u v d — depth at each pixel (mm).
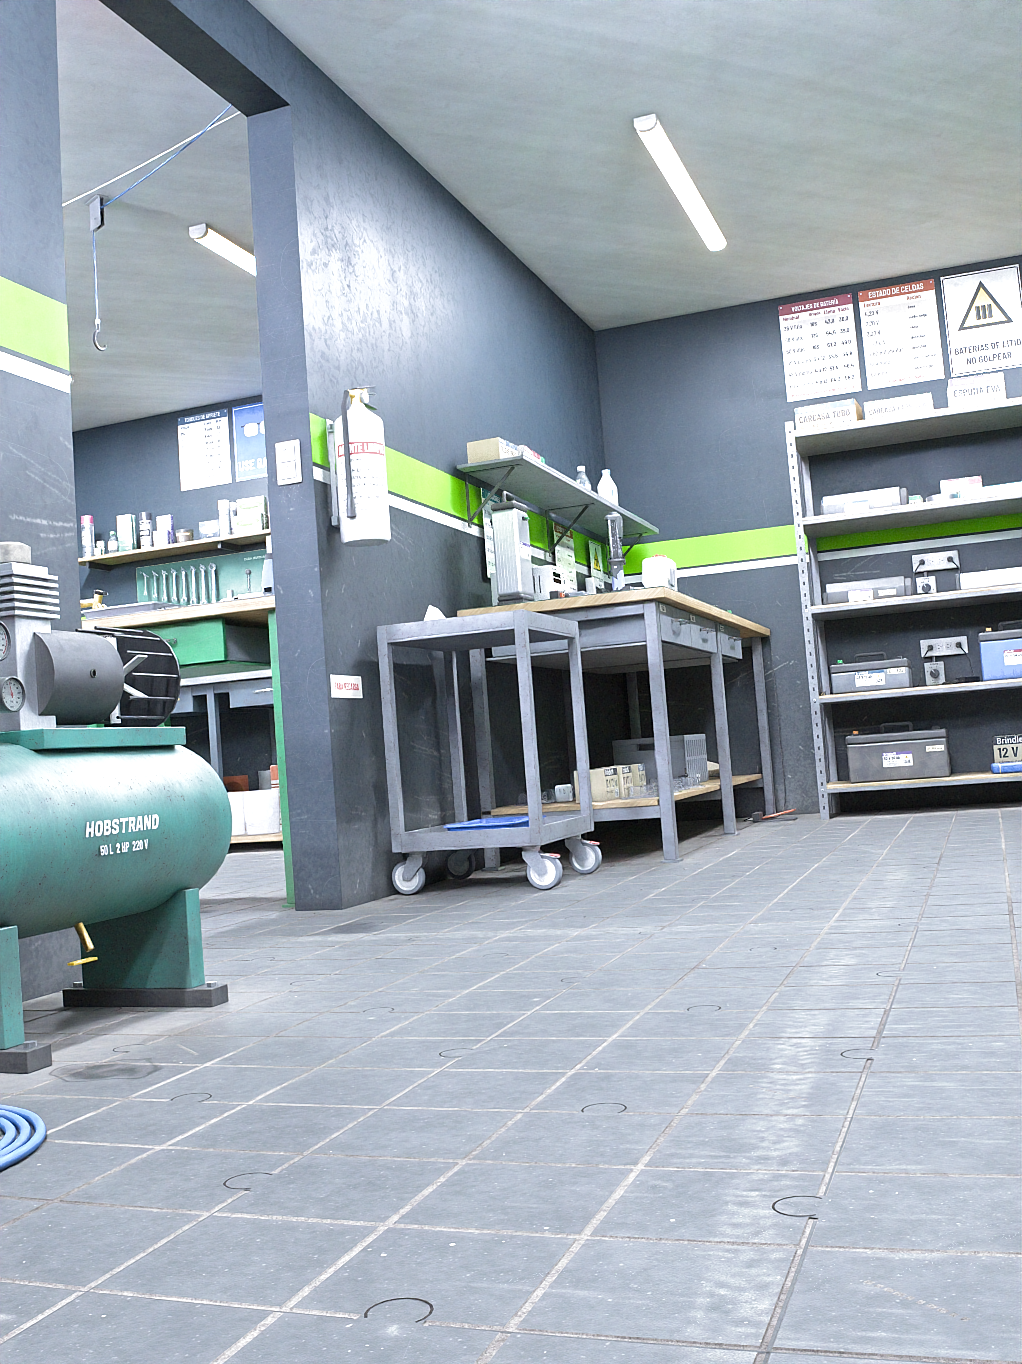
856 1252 916
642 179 4701
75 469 7453
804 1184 1068
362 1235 1029
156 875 2051
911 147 4575
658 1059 1542
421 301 4344
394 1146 1268
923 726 5812
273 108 3589
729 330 6172
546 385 5575
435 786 4084
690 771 5278
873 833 4583
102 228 4750
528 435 5281
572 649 3991
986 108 4306
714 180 4751
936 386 5837
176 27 3147
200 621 3738
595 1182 1116
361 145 4001
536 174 4597
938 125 4413
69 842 1832
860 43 3840
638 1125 1277
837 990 1865
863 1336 784
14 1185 1217
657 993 1954
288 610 3526
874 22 3725
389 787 3670
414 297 4290
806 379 6037
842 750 5931
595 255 5409
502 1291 899
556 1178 1135
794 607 6027
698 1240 966
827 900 2871
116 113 3926
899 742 5476
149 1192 1173
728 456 6155
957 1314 802
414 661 4023
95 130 4019
